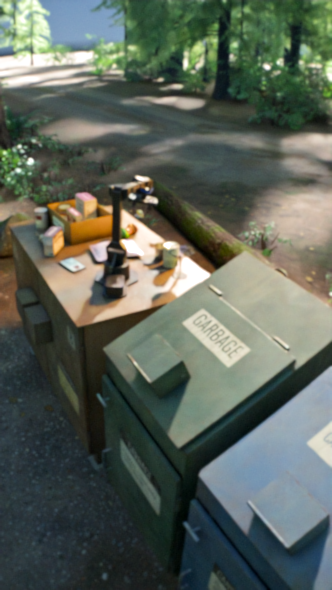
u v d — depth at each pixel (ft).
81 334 6.490
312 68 49.259
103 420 7.478
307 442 4.233
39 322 7.685
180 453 4.820
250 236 15.624
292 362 4.967
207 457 4.915
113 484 7.311
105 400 6.290
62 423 8.936
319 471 3.984
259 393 4.911
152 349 5.348
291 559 3.497
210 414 4.846
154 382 5.042
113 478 7.209
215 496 4.176
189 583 5.345
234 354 5.298
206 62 69.225
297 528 3.400
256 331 5.425
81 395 7.127
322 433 4.240
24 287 9.285
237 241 14.303
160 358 5.211
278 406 5.136
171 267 7.826
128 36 68.926
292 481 3.708
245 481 4.180
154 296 7.048
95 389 7.070
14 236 9.082
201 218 16.038
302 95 41.708
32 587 5.953
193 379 5.250
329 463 4.000
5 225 14.510
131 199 8.035
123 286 6.935
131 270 7.671
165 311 6.190
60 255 8.159
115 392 6.100
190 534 4.905
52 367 8.612
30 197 19.985
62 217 8.557
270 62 47.735
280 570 3.460
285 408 4.583
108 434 6.804
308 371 5.106
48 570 6.246
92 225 8.548
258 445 4.401
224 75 50.203
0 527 6.834
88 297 6.974
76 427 8.044
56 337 7.706
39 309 8.023
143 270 7.750
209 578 4.729
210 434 4.764
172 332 5.878
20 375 10.109
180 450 4.716
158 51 74.845
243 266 6.411
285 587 3.499
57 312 7.235
